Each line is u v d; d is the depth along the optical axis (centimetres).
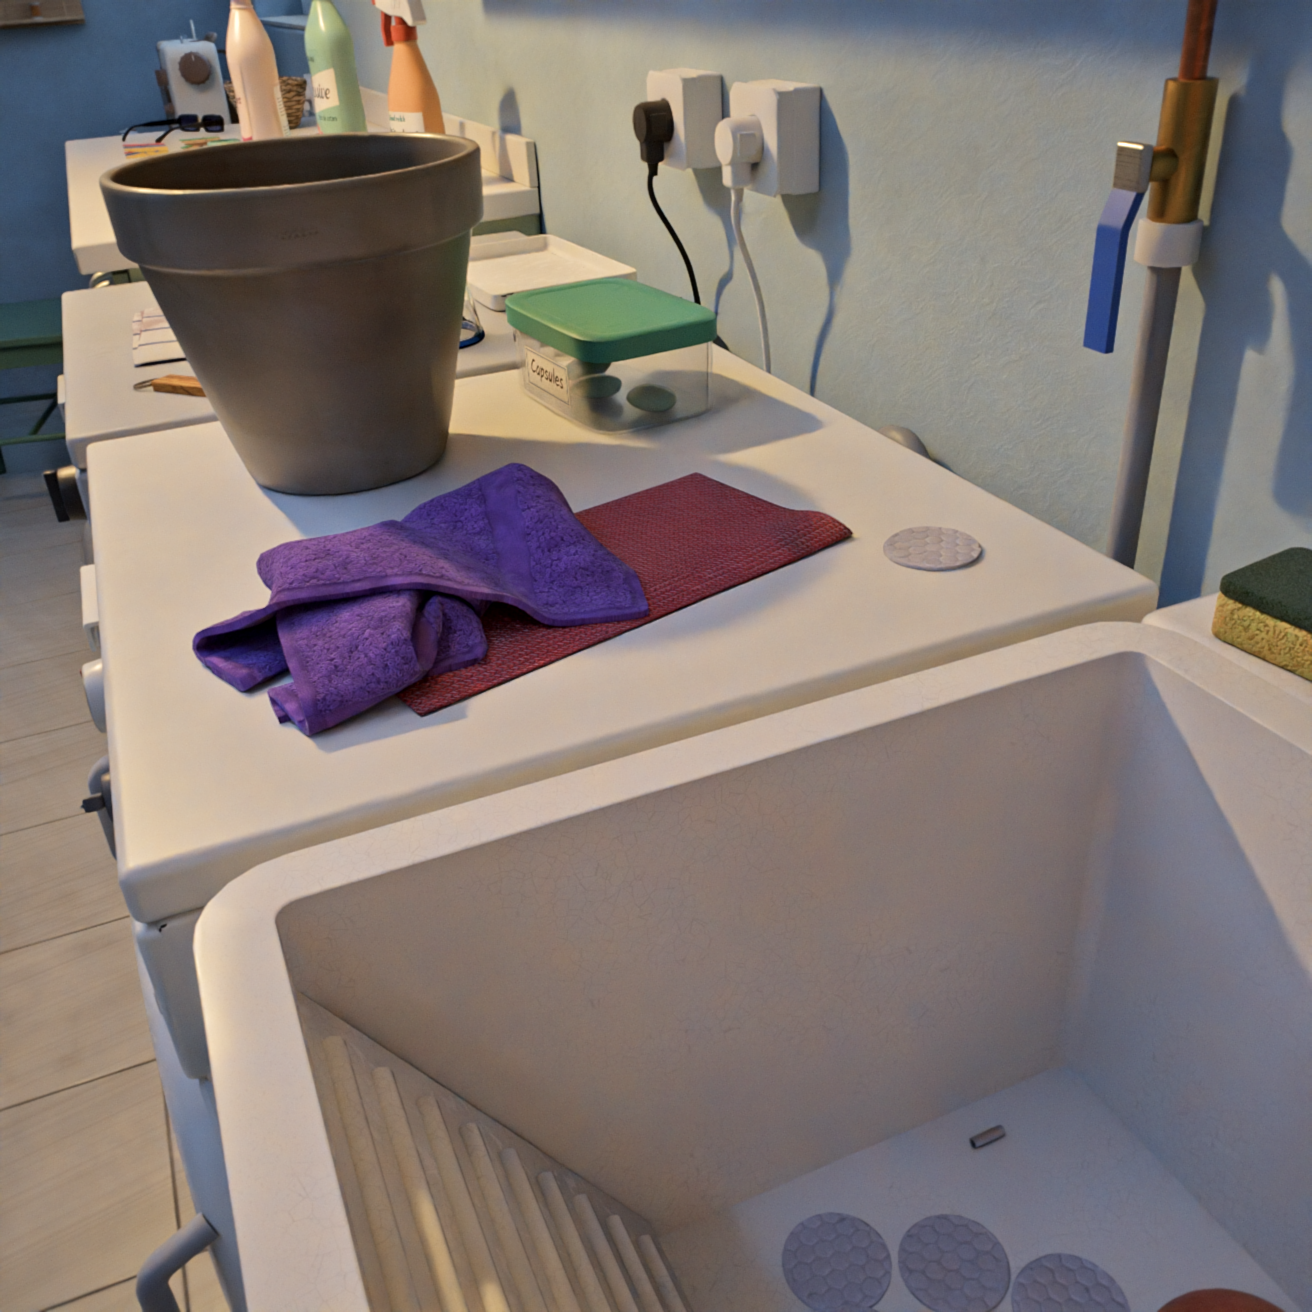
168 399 107.7
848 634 65.0
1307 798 52.8
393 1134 46.0
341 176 92.5
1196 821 59.4
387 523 68.6
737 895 56.9
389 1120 46.5
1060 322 79.0
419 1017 52.3
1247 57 61.6
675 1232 65.9
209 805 54.5
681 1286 63.2
